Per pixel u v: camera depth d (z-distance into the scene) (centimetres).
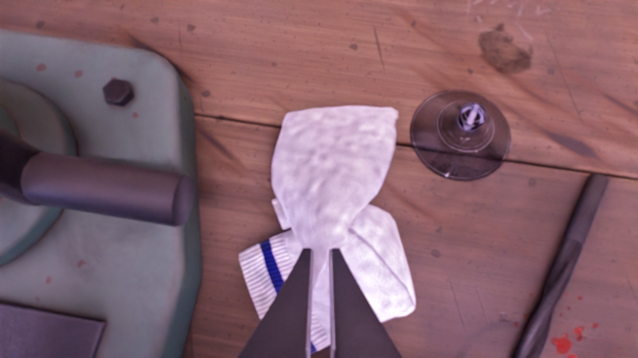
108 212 13.5
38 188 13.3
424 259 24.6
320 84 28.4
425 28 29.6
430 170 26.3
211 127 27.6
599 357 22.8
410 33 29.5
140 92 24.4
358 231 20.1
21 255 21.6
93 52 25.4
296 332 14.2
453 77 28.4
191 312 23.3
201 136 27.4
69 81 24.8
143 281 21.0
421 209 25.5
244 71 28.9
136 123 23.8
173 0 30.9
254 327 23.6
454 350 23.0
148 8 30.7
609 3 29.9
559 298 23.7
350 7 30.4
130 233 21.8
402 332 23.4
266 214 25.7
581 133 26.9
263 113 27.9
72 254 21.6
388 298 20.4
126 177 13.3
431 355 23.0
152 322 20.4
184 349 23.4
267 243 24.4
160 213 13.1
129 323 20.4
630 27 29.2
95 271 21.3
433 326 23.4
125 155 23.2
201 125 27.7
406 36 29.5
